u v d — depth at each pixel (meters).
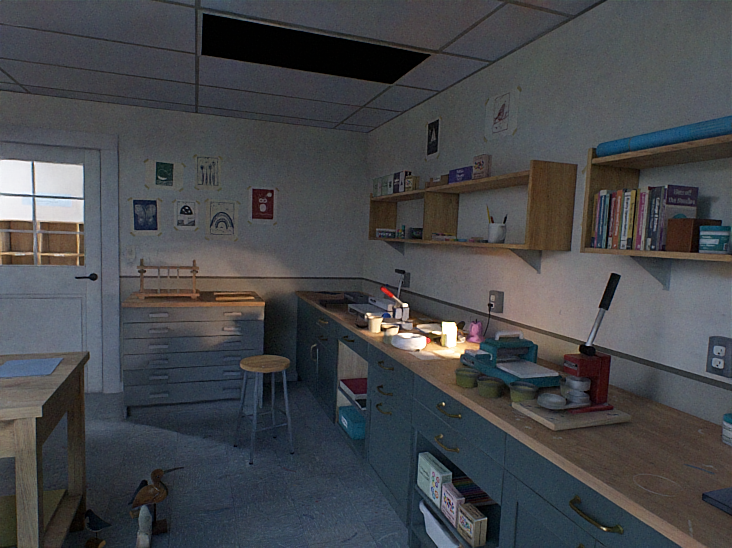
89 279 3.970
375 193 3.802
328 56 2.664
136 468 2.833
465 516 1.775
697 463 1.230
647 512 1.003
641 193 1.542
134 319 3.490
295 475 2.824
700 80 1.585
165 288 4.171
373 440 2.623
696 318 1.592
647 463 1.219
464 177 2.546
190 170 4.143
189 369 3.653
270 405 3.947
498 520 1.906
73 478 2.202
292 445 3.089
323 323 3.628
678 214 1.483
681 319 1.641
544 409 1.512
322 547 2.185
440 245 3.259
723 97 1.515
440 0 2.006
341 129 4.527
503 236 2.272
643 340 1.780
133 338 3.513
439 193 2.977
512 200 2.521
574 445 1.310
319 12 2.159
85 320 3.998
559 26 2.197
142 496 2.195
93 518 2.111
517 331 1.966
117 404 3.837
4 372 1.861
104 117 3.889
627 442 1.344
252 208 4.346
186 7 2.159
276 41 2.483
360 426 3.068
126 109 3.935
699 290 1.583
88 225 3.929
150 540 2.101
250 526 2.319
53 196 3.833
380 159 4.329
